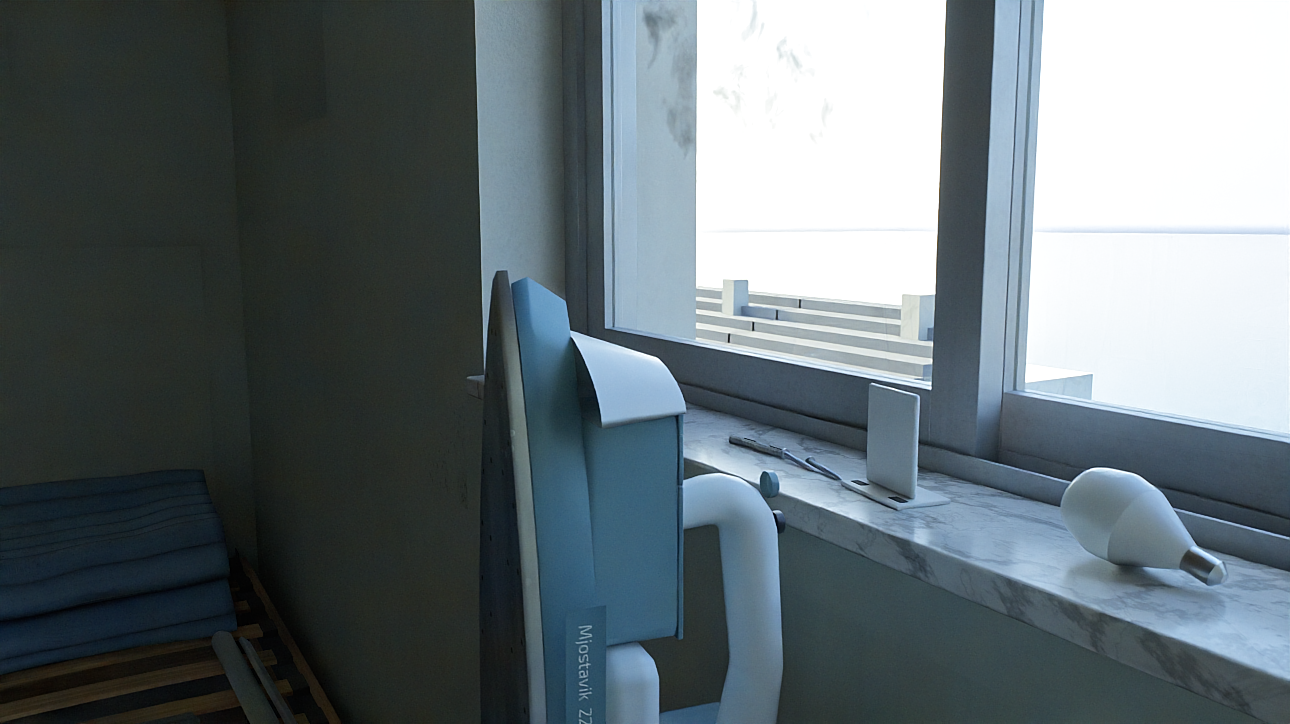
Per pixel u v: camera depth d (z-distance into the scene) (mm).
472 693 1169
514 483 416
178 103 2299
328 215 1608
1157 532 443
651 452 442
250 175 2202
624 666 438
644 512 444
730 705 504
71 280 2227
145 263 2301
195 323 2372
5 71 2118
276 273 2024
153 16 2252
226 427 2436
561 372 435
